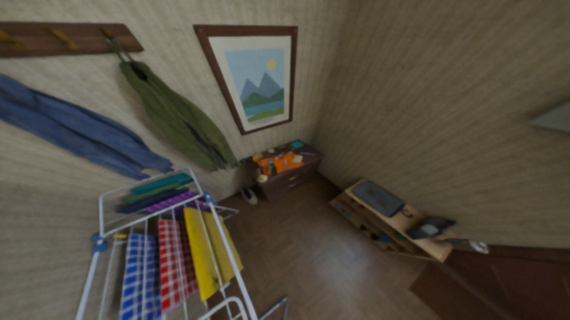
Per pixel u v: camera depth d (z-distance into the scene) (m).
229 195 1.583
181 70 0.504
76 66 0.384
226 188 1.410
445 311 0.894
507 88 0.436
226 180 1.284
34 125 0.344
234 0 0.435
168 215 1.168
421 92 0.599
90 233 0.624
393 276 1.040
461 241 0.668
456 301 0.926
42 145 0.476
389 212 0.945
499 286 0.841
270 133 1.060
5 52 0.314
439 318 0.876
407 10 0.502
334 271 1.074
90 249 0.589
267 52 0.592
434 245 0.788
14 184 0.518
